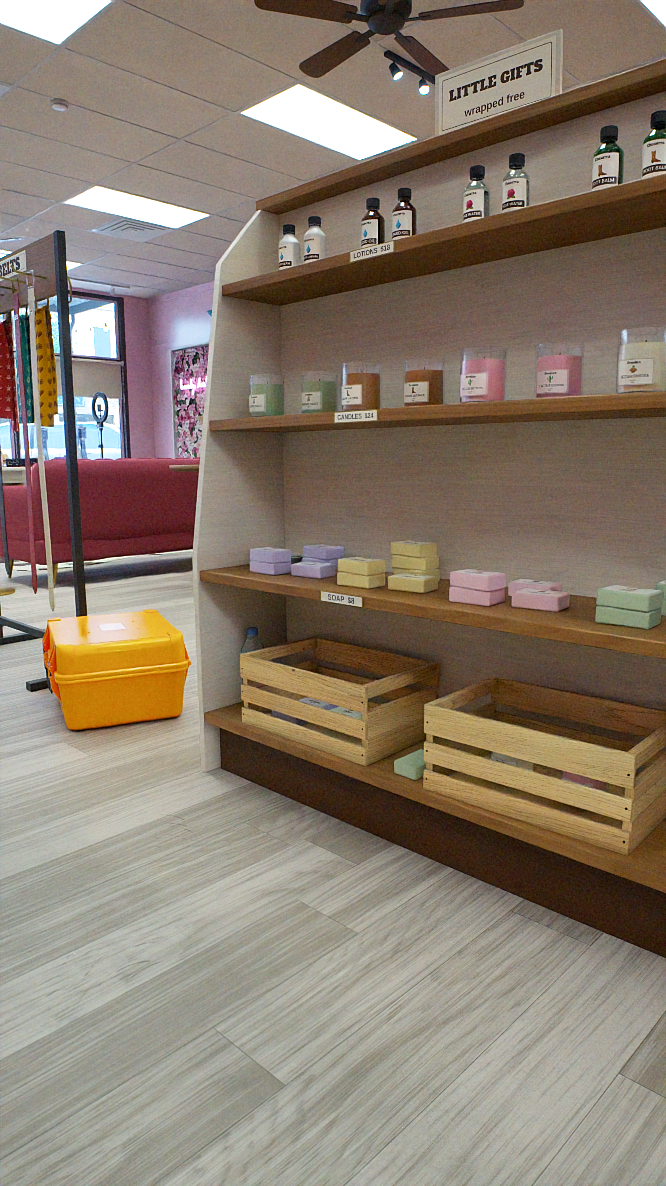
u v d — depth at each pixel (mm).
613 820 1307
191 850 1561
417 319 1668
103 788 1861
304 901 1376
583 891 1286
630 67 4331
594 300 1390
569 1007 1093
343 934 1277
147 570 5590
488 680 1589
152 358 10823
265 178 6141
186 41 4052
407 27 3933
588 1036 1035
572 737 1509
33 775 1939
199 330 10000
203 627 1900
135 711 2295
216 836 1619
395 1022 1070
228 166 5871
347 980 1161
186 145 5453
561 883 1314
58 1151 860
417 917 1323
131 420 10746
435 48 4154
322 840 1599
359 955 1221
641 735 1414
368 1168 840
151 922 1313
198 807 1757
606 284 1370
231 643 1971
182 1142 875
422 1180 824
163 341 10581
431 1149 863
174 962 1206
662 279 1302
